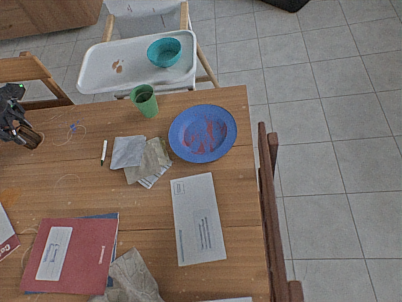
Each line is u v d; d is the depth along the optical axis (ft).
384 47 5.909
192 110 2.834
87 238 2.407
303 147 5.146
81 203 2.621
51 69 7.683
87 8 7.498
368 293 3.896
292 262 4.255
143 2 3.915
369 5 6.586
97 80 3.366
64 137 3.065
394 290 3.861
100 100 6.736
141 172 2.593
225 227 2.264
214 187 2.449
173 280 2.140
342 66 5.876
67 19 7.788
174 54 3.304
